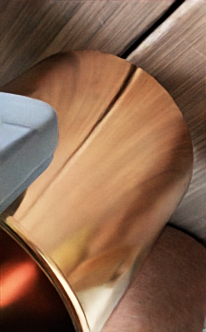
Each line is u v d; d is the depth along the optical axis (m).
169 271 0.312
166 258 0.317
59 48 0.256
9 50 0.267
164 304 0.300
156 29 0.232
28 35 0.256
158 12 0.222
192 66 0.237
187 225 0.331
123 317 0.293
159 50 0.237
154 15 0.224
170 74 0.245
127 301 0.298
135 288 0.303
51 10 0.239
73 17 0.238
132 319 0.292
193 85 0.246
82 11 0.234
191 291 0.314
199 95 0.249
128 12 0.227
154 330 0.291
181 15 0.219
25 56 0.267
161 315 0.296
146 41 0.237
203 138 0.269
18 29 0.255
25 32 0.255
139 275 0.308
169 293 0.305
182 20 0.221
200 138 0.270
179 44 0.231
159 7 0.219
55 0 0.234
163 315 0.296
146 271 0.310
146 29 0.232
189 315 0.306
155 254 0.317
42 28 0.249
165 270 0.312
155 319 0.294
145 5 0.221
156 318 0.294
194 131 0.268
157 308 0.297
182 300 0.307
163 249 0.320
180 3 0.219
